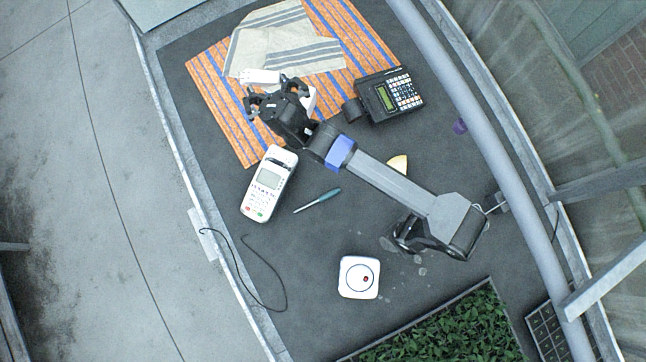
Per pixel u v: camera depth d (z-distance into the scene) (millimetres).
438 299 996
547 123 1914
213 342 1743
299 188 1048
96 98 1957
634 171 630
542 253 359
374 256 1017
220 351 1736
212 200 1048
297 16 1129
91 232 1832
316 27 1123
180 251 1816
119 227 1836
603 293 328
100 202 1858
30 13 2085
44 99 1967
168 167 1885
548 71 1967
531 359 959
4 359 1464
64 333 1738
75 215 1847
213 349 1737
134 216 1845
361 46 1111
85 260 1807
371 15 1135
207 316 1764
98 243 1822
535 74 1963
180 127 1083
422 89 1092
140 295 1779
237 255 1023
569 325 347
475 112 382
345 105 1017
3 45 2047
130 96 1954
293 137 678
